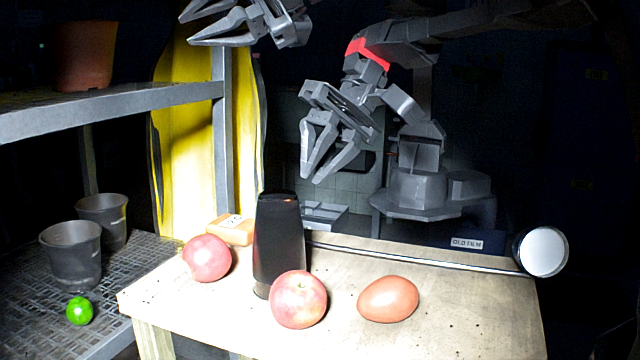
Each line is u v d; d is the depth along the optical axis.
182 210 1.076
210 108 1.043
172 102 0.703
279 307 0.479
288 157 2.536
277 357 0.476
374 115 2.208
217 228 0.726
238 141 1.007
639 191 2.295
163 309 0.525
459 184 0.947
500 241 2.042
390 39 0.551
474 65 2.328
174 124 1.010
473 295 0.584
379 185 2.294
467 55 2.236
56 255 0.682
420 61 0.557
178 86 0.712
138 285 0.575
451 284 0.616
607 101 1.837
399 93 0.531
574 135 1.934
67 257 0.688
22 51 2.612
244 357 0.889
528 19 0.376
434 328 0.510
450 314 0.539
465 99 2.532
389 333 0.501
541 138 2.109
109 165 3.183
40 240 0.683
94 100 0.536
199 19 0.974
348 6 2.611
